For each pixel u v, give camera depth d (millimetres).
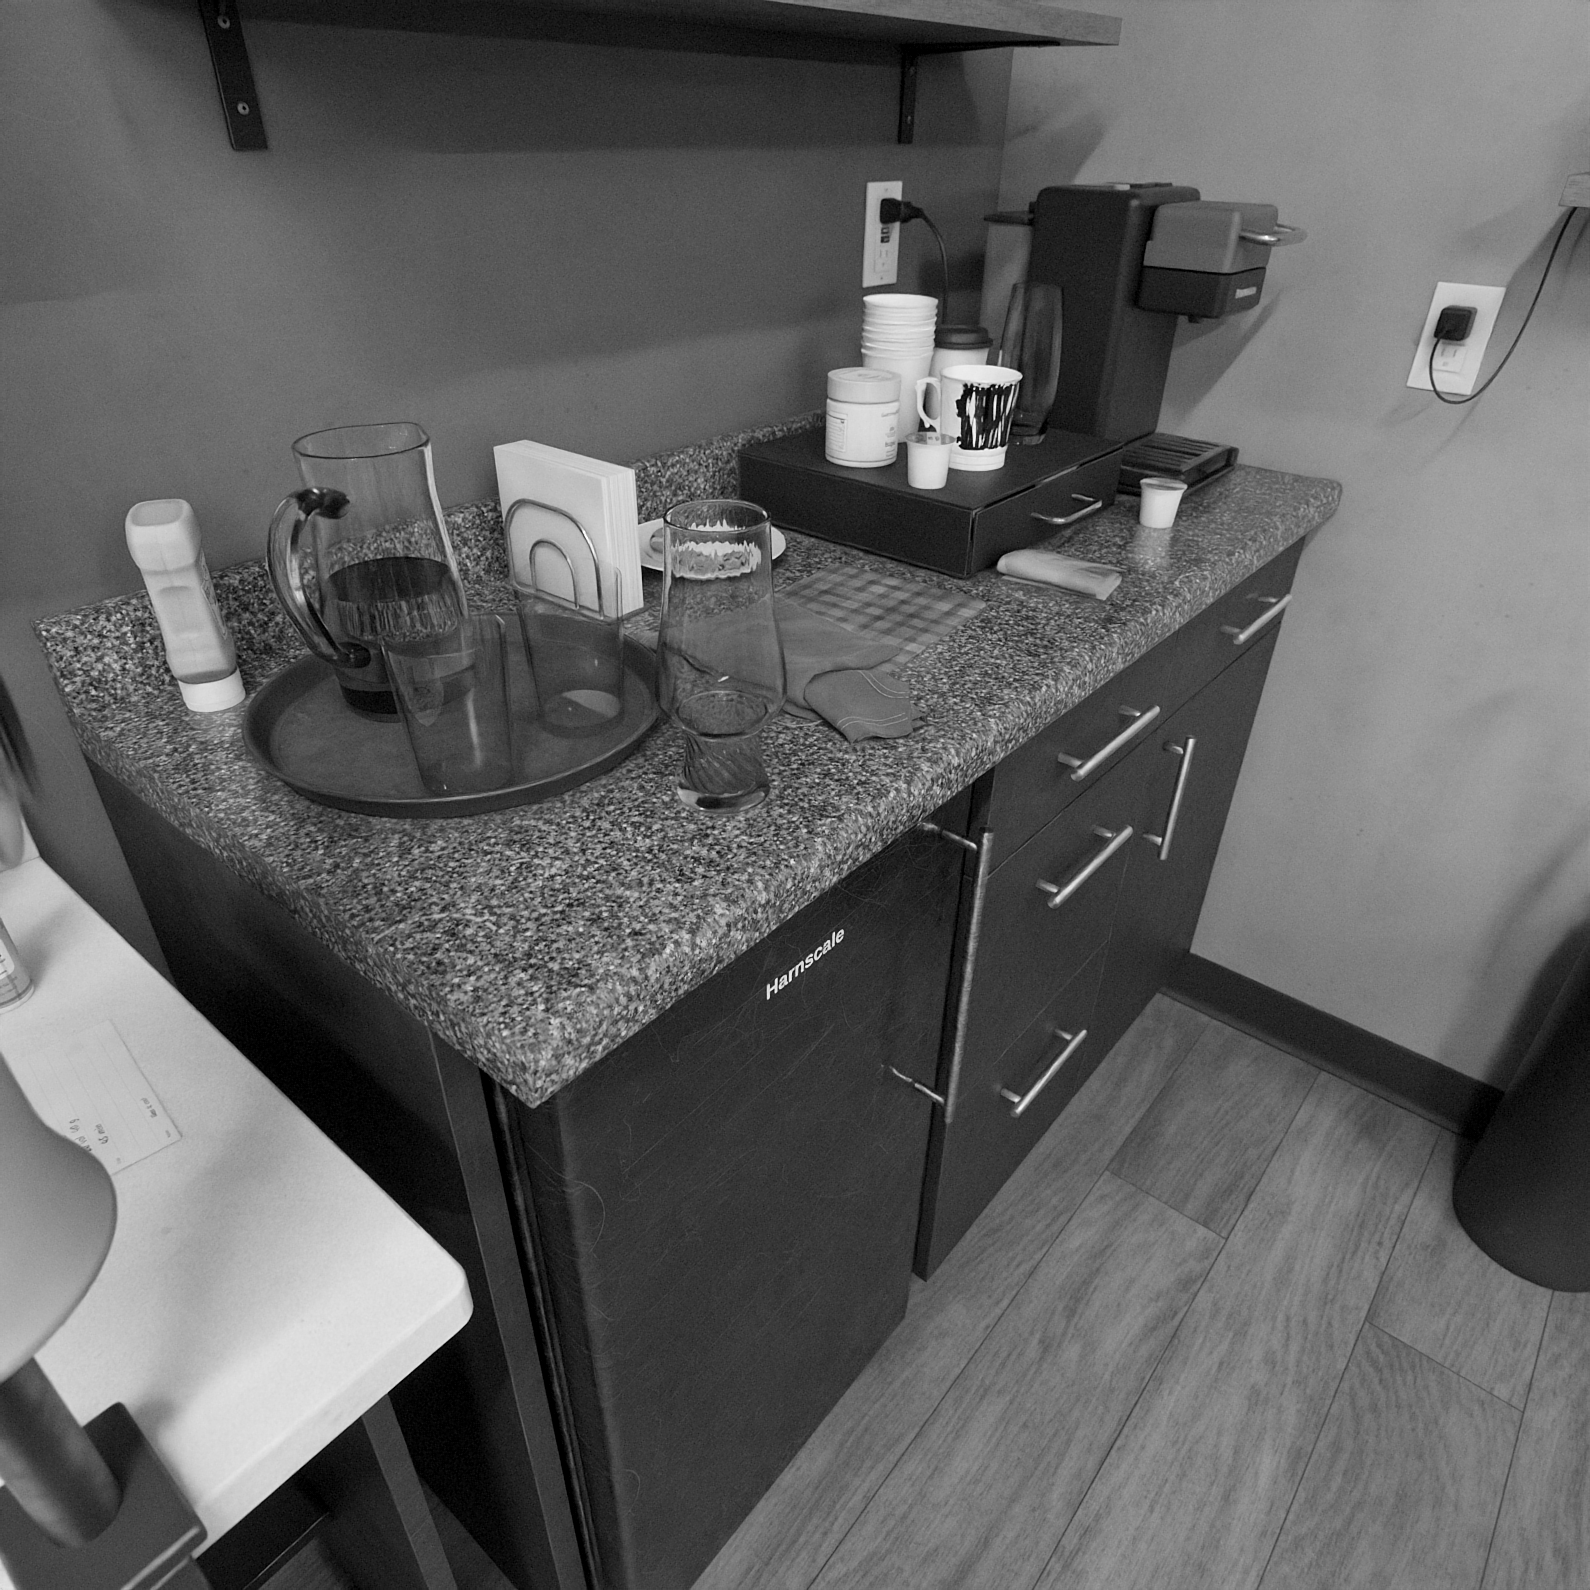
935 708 824
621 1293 741
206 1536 424
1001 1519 1163
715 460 1215
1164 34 1288
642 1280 758
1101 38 1160
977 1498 1181
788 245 1214
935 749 768
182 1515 423
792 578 1050
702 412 1204
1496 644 1329
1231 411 1415
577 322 1033
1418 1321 1365
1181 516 1237
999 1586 1110
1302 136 1242
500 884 628
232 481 839
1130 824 1261
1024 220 1251
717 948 608
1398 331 1260
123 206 721
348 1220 551
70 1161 353
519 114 913
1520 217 1148
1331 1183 1541
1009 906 1040
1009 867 1002
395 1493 681
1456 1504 1184
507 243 947
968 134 1394
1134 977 1560
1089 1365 1309
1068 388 1294
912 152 1322
